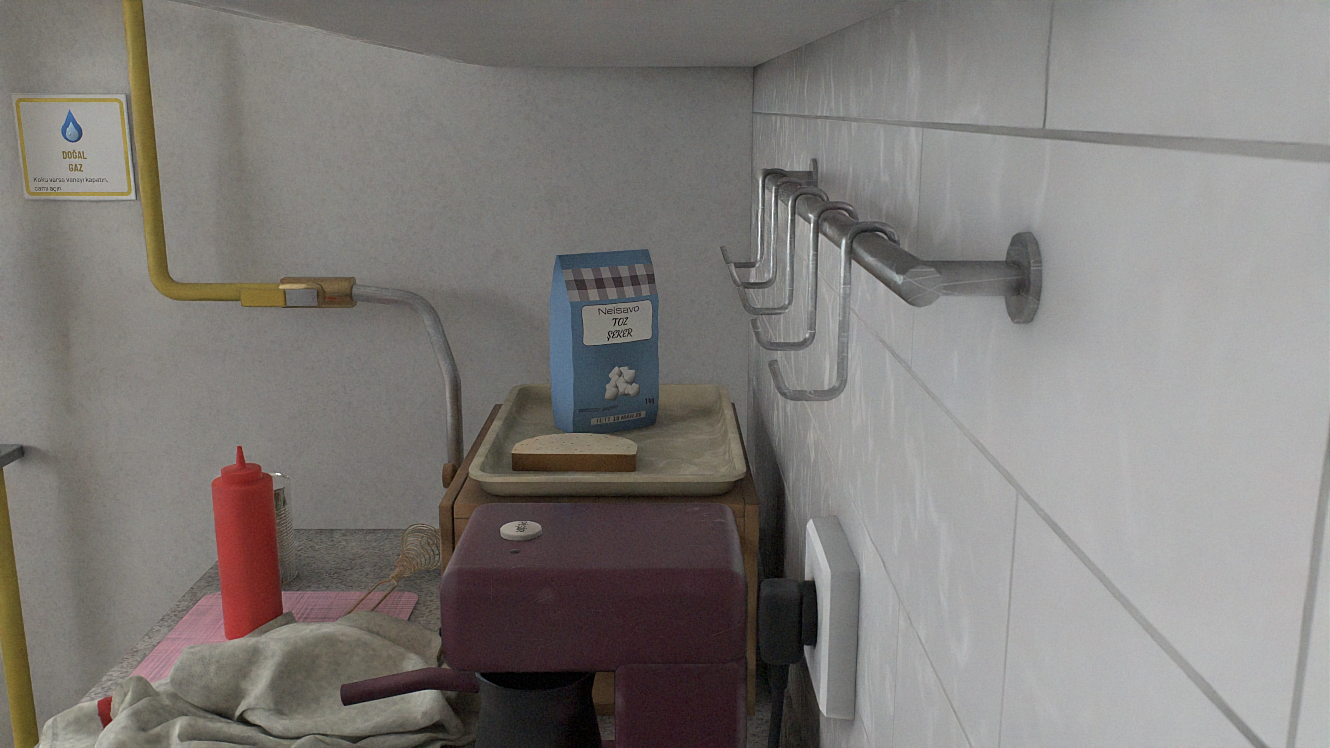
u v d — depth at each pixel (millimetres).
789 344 487
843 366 401
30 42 1318
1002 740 355
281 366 1404
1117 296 266
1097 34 278
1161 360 242
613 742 905
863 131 600
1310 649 187
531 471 1037
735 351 1403
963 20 401
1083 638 287
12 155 1346
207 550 1456
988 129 371
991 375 367
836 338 693
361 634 1026
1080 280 289
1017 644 340
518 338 1398
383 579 1292
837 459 689
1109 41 270
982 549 377
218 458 1429
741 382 1411
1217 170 218
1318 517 184
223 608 1134
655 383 1177
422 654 1066
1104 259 273
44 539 1452
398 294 1332
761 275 1214
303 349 1399
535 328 1395
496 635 733
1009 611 348
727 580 730
